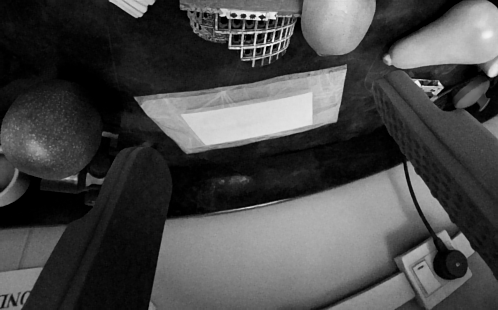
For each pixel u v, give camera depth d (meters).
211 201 0.216
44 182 0.070
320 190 0.284
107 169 0.111
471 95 0.401
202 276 0.147
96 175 0.103
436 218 0.299
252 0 0.142
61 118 0.069
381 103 0.071
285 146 0.298
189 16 0.129
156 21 0.123
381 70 0.269
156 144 0.188
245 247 0.196
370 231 0.264
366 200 0.304
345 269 0.210
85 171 0.099
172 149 0.204
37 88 0.067
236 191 0.241
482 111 0.506
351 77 0.252
